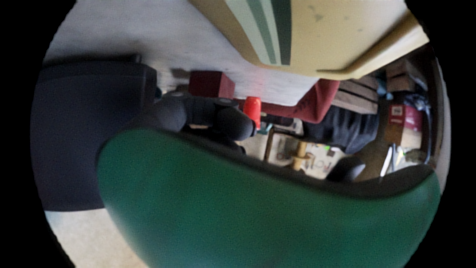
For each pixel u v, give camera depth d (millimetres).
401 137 413
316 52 51
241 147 91
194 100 81
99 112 62
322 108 564
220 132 96
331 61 55
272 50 64
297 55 63
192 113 81
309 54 56
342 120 1010
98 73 51
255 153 2272
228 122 75
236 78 185
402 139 403
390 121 571
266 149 1959
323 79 535
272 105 674
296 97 273
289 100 345
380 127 1038
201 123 87
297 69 86
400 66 297
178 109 69
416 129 306
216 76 152
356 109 796
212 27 54
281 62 80
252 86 234
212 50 88
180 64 129
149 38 58
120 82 71
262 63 93
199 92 162
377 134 1096
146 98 99
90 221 217
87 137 56
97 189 66
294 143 1993
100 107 62
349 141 1042
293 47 55
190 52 93
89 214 228
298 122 1152
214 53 95
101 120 66
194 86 162
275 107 668
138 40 57
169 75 192
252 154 2295
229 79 184
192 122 86
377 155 1029
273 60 79
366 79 615
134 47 66
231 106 83
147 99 101
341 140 1081
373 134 883
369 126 894
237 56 97
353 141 1074
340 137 1075
